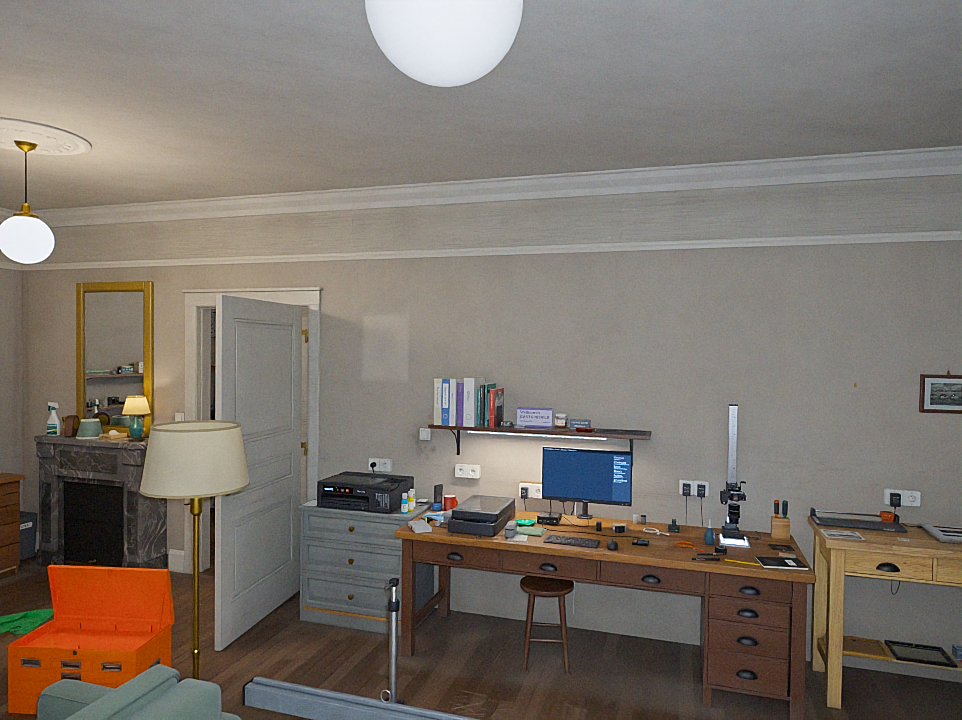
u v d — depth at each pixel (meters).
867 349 3.634
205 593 4.655
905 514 3.592
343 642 3.911
